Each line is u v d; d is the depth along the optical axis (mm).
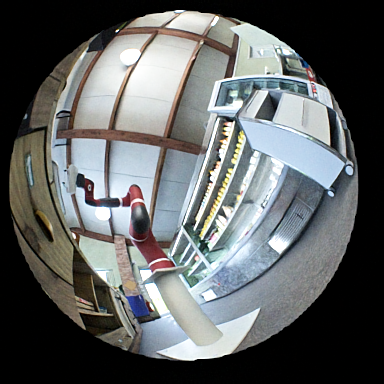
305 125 259
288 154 509
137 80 1773
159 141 2445
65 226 198
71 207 2724
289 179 782
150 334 312
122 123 2243
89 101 1610
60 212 181
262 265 903
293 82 373
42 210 93
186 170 3230
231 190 1854
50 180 135
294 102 301
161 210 3651
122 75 1558
